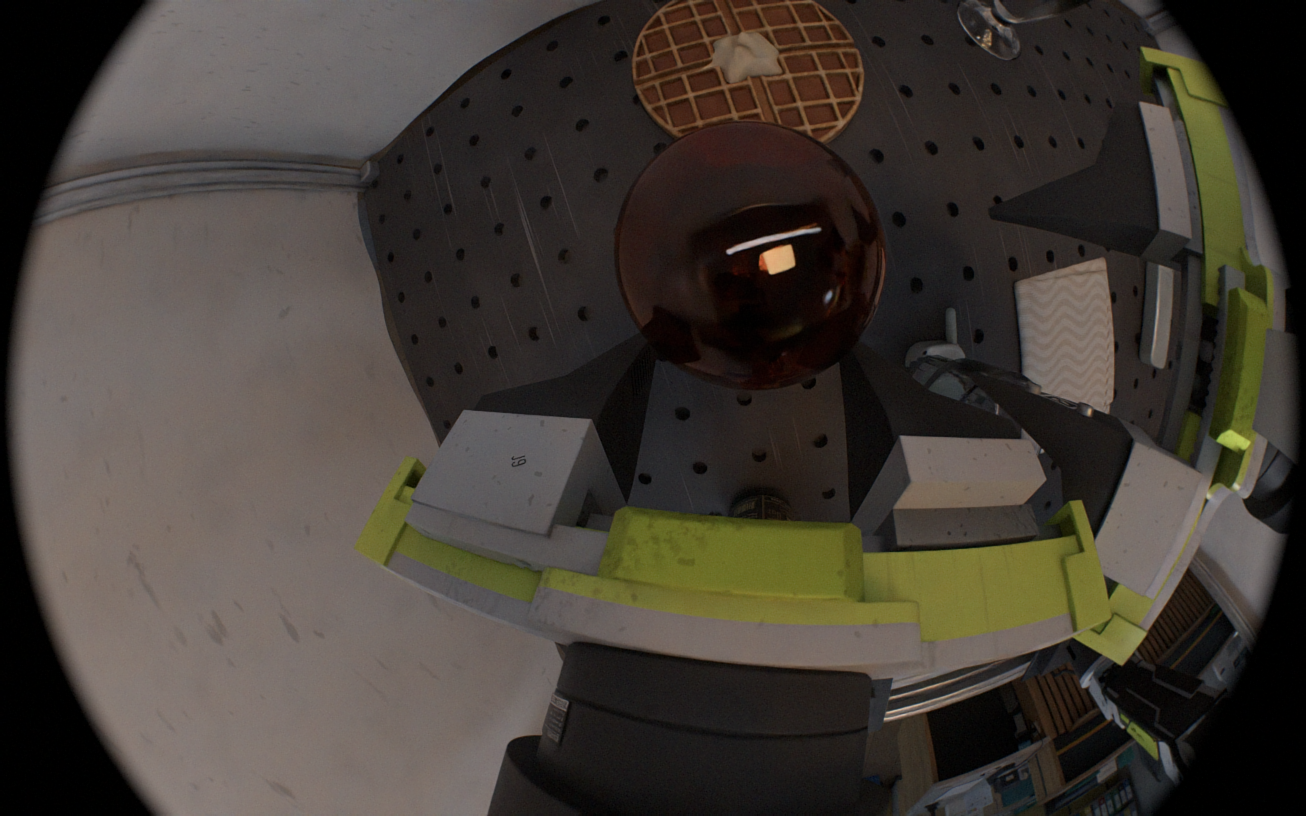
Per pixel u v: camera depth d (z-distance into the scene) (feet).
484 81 0.800
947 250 0.683
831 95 0.595
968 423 0.210
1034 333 0.638
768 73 0.610
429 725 0.800
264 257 0.672
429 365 1.170
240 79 0.238
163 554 0.256
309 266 0.840
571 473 0.231
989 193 0.590
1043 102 0.399
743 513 0.897
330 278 0.918
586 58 0.728
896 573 0.180
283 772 0.272
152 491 0.276
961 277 0.692
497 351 1.124
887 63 0.550
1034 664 0.786
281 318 0.740
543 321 1.009
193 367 0.448
